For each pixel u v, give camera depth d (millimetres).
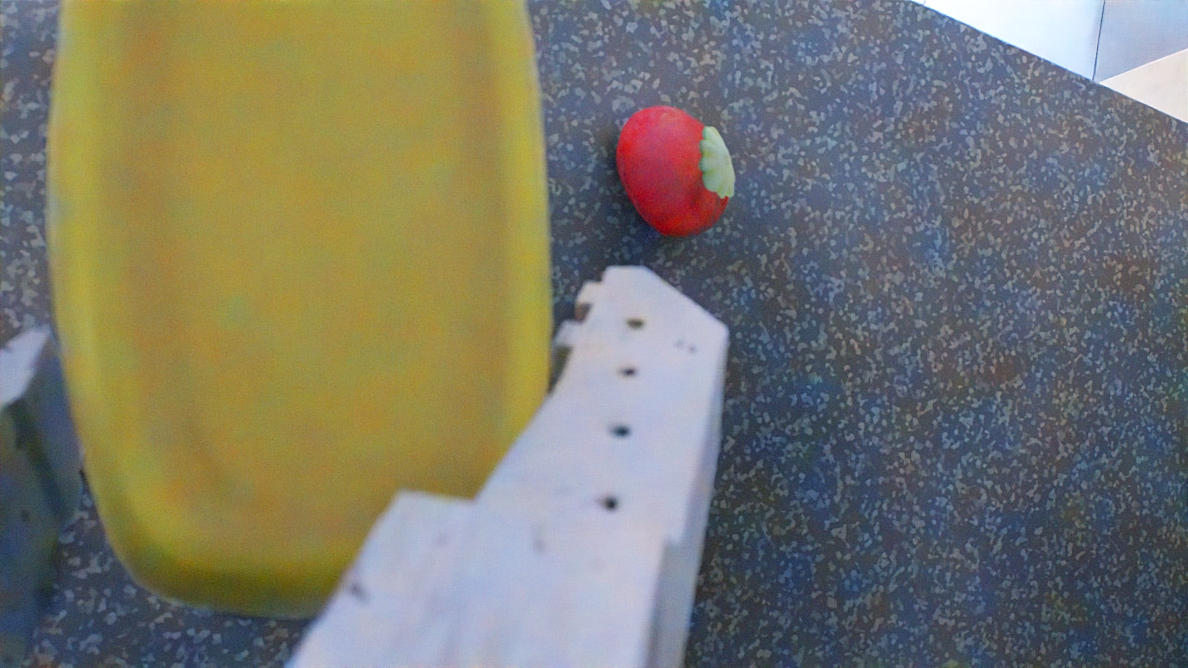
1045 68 300
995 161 291
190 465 76
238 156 79
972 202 287
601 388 90
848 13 276
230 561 76
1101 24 1547
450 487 83
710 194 230
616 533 58
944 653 273
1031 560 285
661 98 254
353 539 79
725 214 258
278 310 79
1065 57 1513
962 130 287
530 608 54
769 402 259
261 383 79
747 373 257
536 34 243
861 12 278
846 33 275
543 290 88
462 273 85
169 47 78
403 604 54
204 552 75
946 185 284
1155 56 1580
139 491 74
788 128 267
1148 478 303
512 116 87
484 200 86
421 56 85
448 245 85
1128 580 298
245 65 80
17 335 200
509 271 86
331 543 79
